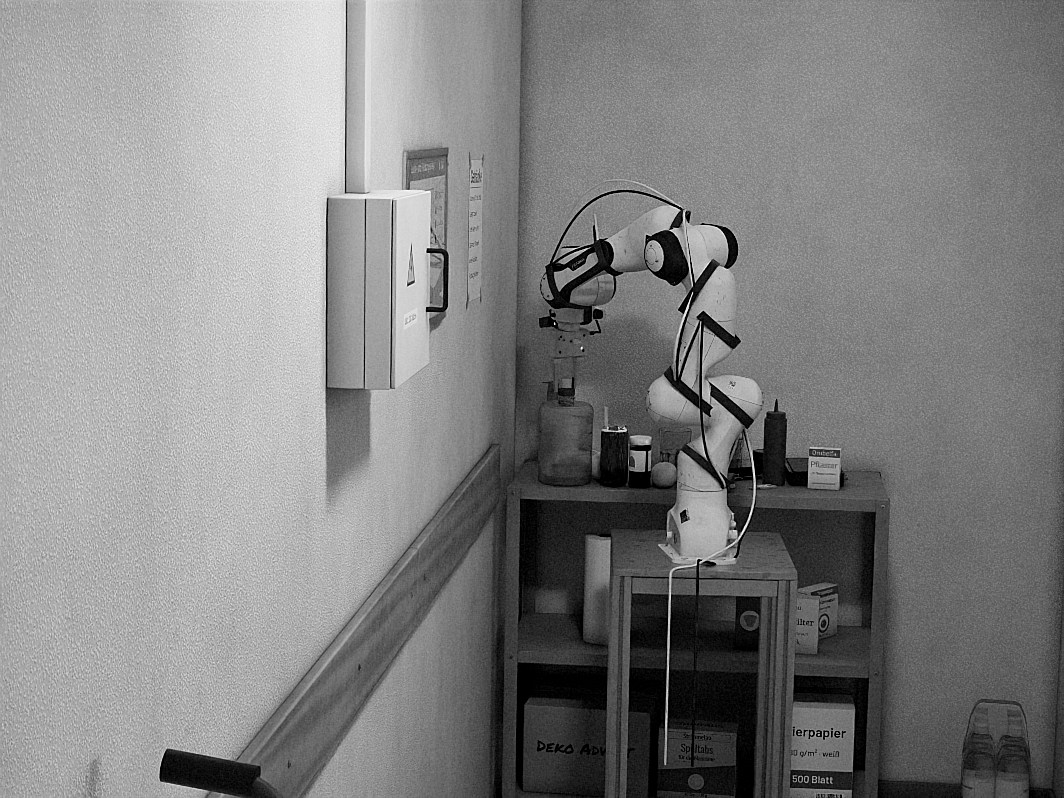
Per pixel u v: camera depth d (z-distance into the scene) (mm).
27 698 1749
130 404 2013
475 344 4509
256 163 2488
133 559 2040
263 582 2595
